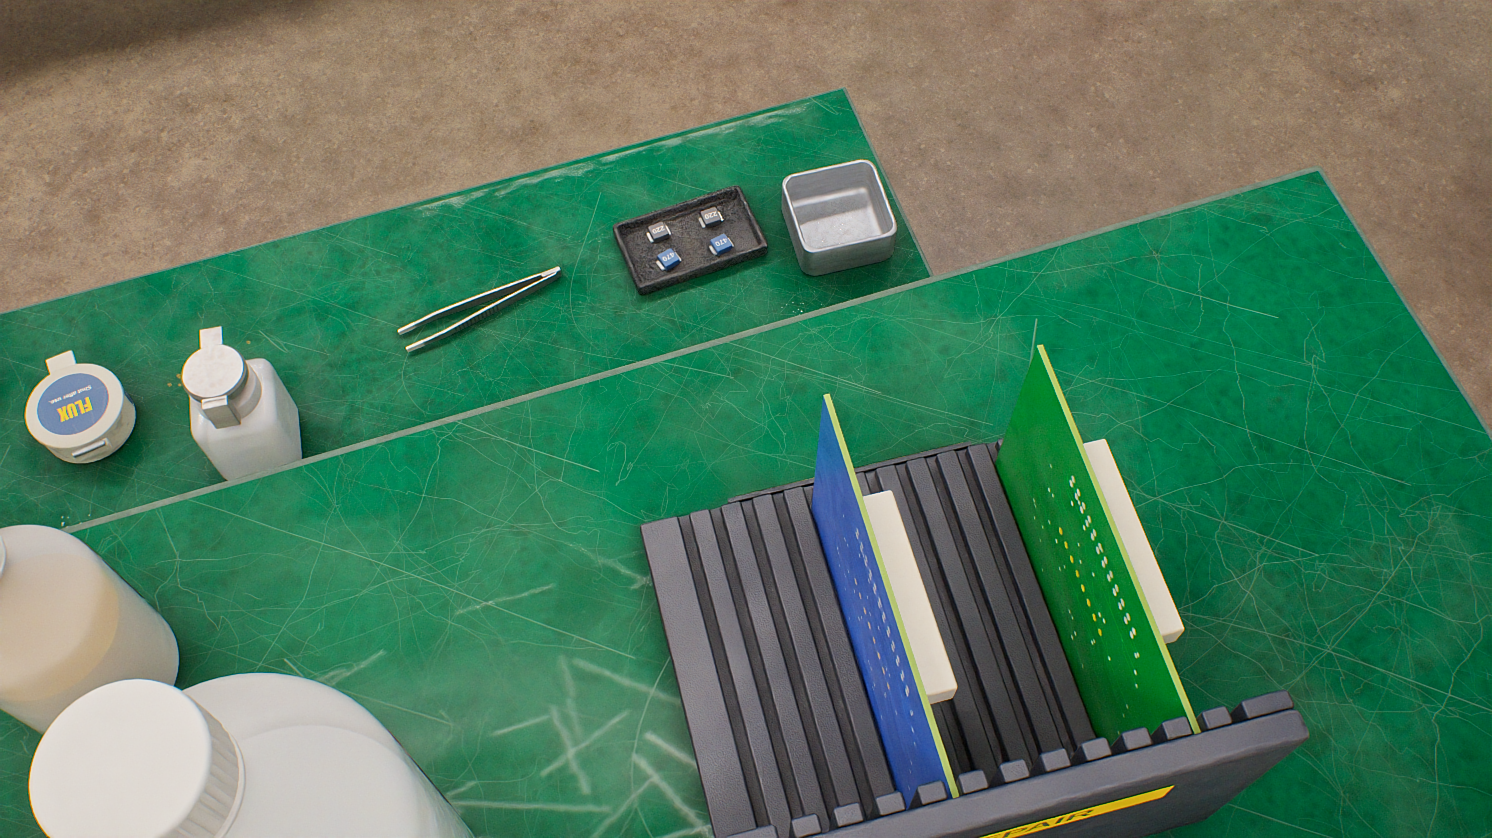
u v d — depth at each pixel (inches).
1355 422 18.54
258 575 17.70
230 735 10.51
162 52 84.31
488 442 18.52
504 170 80.14
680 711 16.87
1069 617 16.39
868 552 14.63
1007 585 17.31
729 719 16.40
